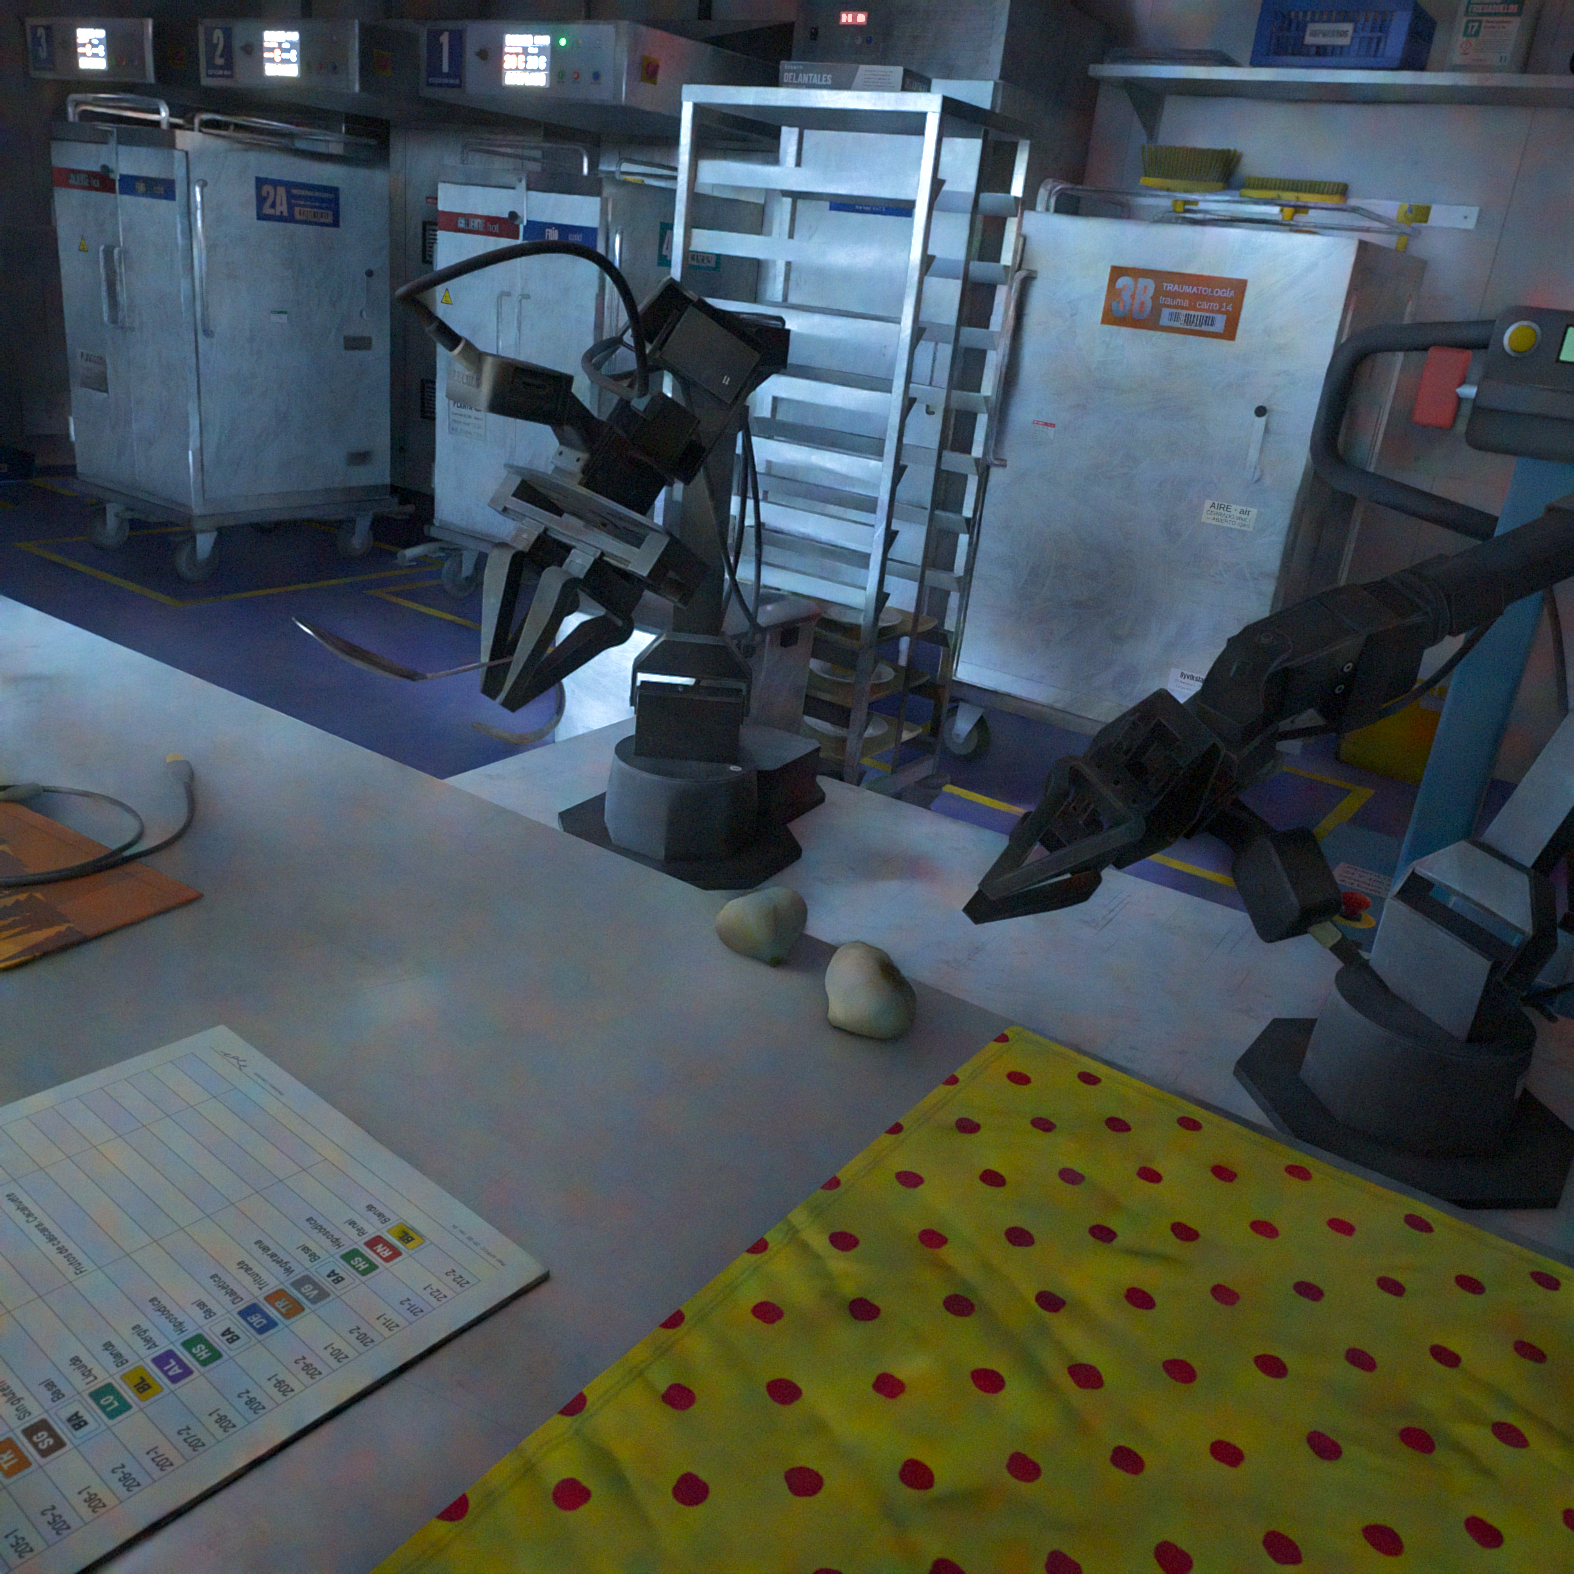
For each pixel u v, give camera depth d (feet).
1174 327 10.001
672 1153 1.768
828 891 3.732
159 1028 1.908
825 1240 1.638
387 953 2.168
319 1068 1.860
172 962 2.075
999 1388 1.447
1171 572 10.462
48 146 19.148
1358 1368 1.530
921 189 7.786
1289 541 9.971
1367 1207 1.814
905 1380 1.444
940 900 3.754
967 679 11.713
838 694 9.322
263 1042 1.903
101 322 14.704
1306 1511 1.339
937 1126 1.882
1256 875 2.242
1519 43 11.386
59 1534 1.171
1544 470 3.947
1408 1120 2.785
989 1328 1.529
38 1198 1.552
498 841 2.607
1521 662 4.109
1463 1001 2.758
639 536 2.279
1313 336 9.482
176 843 2.453
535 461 14.284
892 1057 2.040
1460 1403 1.499
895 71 8.174
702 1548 1.231
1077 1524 1.299
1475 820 4.308
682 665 3.706
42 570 14.923
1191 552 10.337
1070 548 10.887
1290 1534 1.311
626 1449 1.324
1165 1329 1.558
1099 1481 1.349
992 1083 1.998
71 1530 1.176
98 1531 1.178
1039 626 11.206
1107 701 11.033
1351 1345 1.563
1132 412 10.338
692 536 3.601
